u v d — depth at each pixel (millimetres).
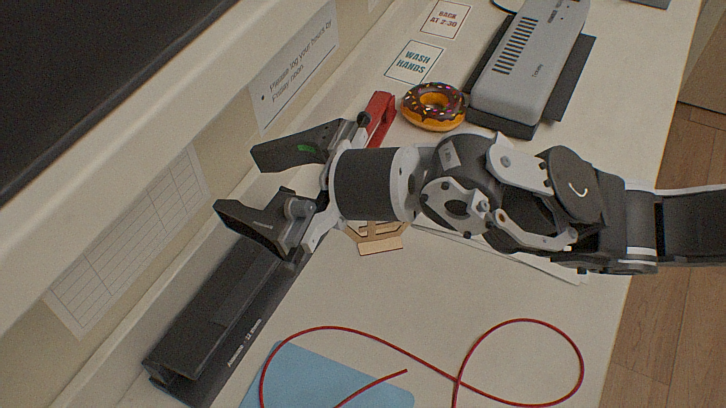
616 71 982
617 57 1007
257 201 764
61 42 116
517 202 428
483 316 694
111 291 583
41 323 512
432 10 1107
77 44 120
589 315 692
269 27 169
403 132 898
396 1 988
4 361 488
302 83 798
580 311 696
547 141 879
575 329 681
